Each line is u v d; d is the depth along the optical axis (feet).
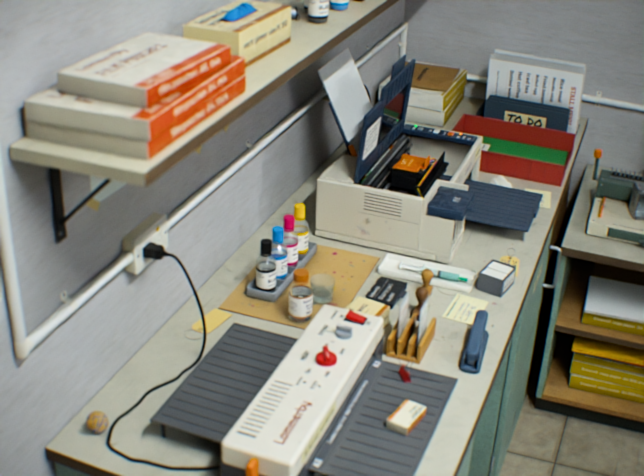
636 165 9.975
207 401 5.279
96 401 5.462
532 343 8.747
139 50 4.651
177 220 5.990
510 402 7.787
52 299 4.920
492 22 9.930
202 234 6.543
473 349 5.816
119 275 5.559
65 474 5.159
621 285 9.238
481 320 6.042
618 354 8.944
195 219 6.393
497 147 9.022
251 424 4.830
